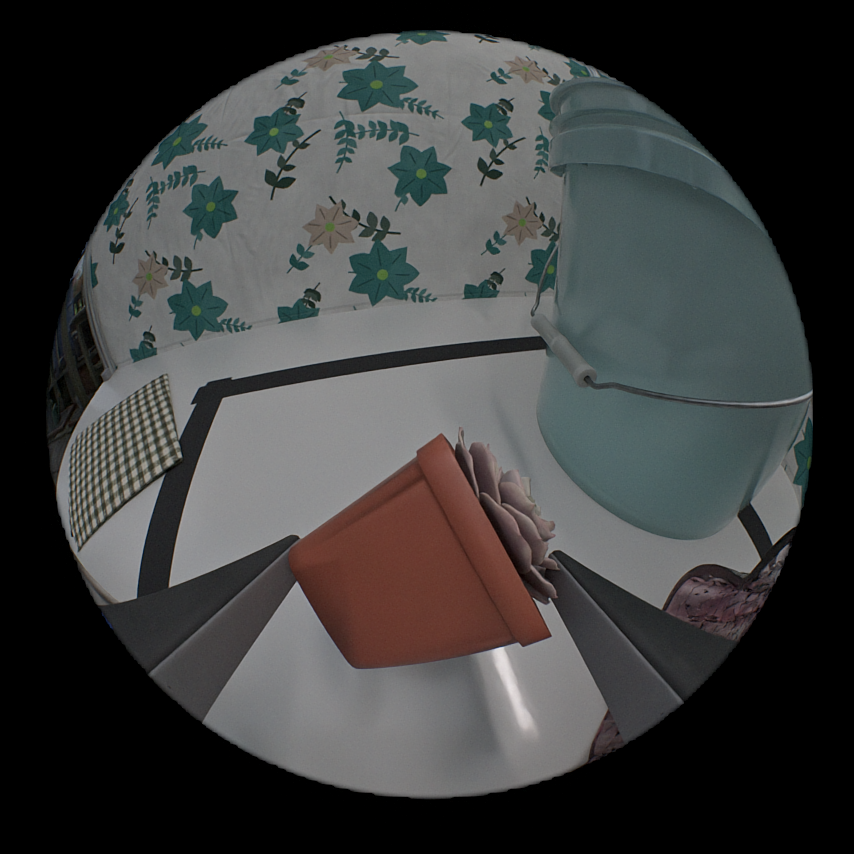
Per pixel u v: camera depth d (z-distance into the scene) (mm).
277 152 304
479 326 451
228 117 223
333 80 242
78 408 1474
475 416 292
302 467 242
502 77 279
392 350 392
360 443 264
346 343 410
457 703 115
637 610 52
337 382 336
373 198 395
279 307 462
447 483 67
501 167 401
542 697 113
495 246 494
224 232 355
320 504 215
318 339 423
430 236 457
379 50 207
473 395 317
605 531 193
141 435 255
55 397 1450
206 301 411
